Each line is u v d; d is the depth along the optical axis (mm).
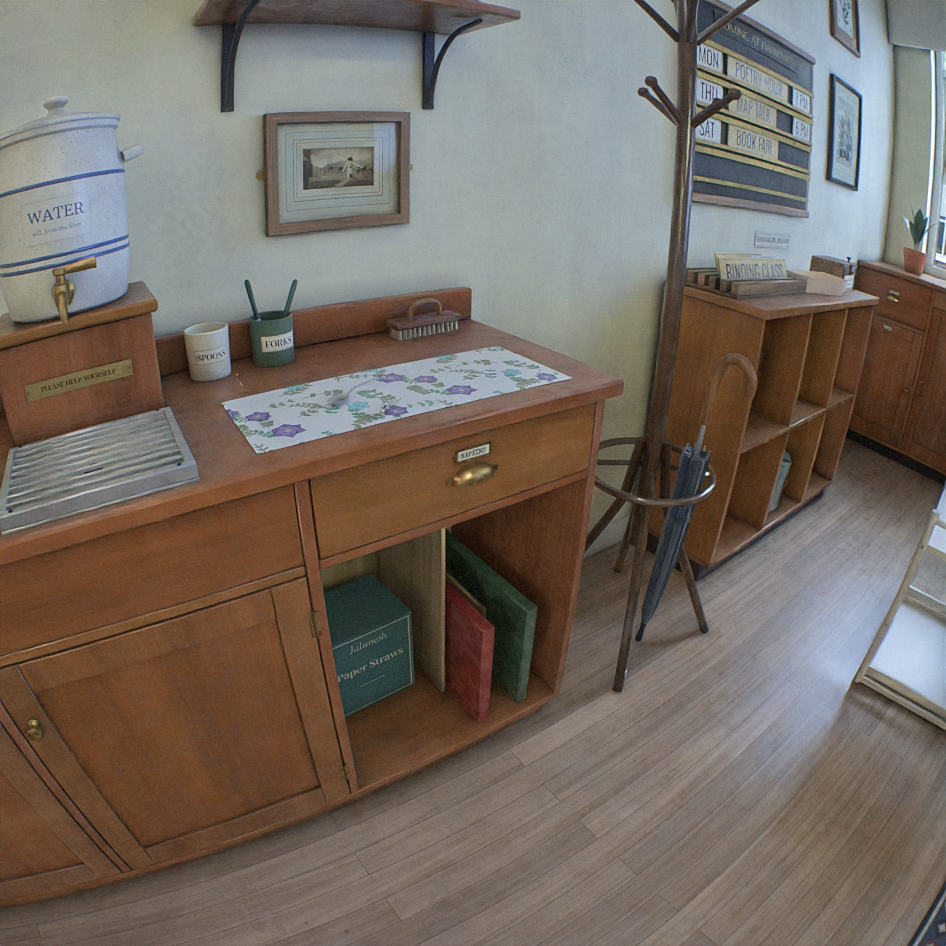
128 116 814
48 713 663
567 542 1190
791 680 1464
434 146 1170
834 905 827
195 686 796
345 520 829
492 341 1185
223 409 870
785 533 2132
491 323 1442
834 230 2307
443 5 831
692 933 850
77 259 669
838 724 1293
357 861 1039
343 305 1163
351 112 1023
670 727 1363
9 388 681
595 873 1011
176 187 924
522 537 1319
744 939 812
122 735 749
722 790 1171
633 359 1790
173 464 704
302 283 1143
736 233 1864
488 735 1354
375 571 1501
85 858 771
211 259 1019
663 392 1372
